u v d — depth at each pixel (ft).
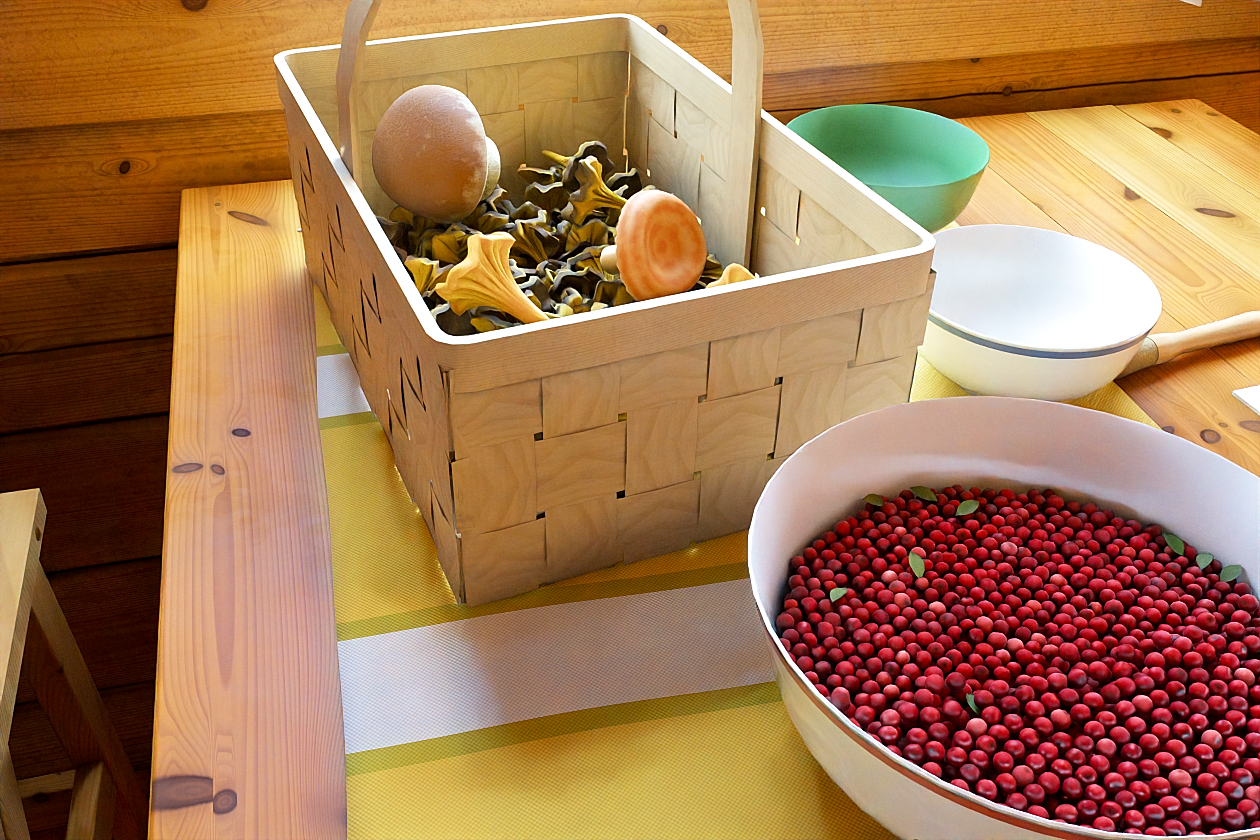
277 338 2.587
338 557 2.028
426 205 2.479
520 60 2.774
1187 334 2.574
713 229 2.651
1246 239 3.067
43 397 3.507
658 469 1.933
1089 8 3.627
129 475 3.727
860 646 1.611
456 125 2.435
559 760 1.701
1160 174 3.379
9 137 3.083
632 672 1.836
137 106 3.060
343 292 2.369
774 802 1.652
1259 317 2.643
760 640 1.896
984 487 1.918
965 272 2.613
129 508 3.793
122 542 3.857
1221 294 2.835
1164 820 1.374
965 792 1.271
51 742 4.243
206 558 2.028
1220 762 1.431
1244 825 1.374
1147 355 2.510
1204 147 3.541
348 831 1.600
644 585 1.991
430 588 1.974
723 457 1.975
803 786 1.674
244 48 3.050
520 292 2.202
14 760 4.244
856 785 1.430
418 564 2.019
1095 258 2.525
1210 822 1.371
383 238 1.894
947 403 1.863
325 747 1.717
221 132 3.217
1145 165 3.427
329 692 1.799
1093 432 1.852
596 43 2.825
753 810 1.641
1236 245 3.039
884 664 1.590
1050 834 1.256
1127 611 1.704
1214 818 1.370
